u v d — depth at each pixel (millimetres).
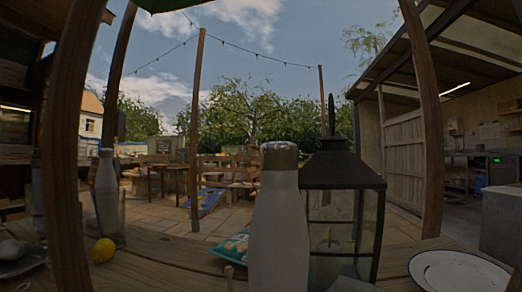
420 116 2152
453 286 193
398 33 2047
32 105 1210
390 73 2843
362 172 222
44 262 205
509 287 76
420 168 2162
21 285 149
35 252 230
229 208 3225
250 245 177
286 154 179
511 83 1845
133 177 3459
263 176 186
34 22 913
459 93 3162
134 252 359
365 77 3713
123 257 326
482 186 2237
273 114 10123
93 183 2507
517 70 1720
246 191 4295
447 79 2795
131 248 373
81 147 3394
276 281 155
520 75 1661
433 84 689
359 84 4204
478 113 2658
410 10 723
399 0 779
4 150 850
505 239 807
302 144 9658
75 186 137
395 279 269
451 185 3025
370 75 3565
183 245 434
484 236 1007
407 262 304
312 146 9949
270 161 180
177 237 478
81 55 137
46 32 1041
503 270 168
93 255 268
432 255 283
